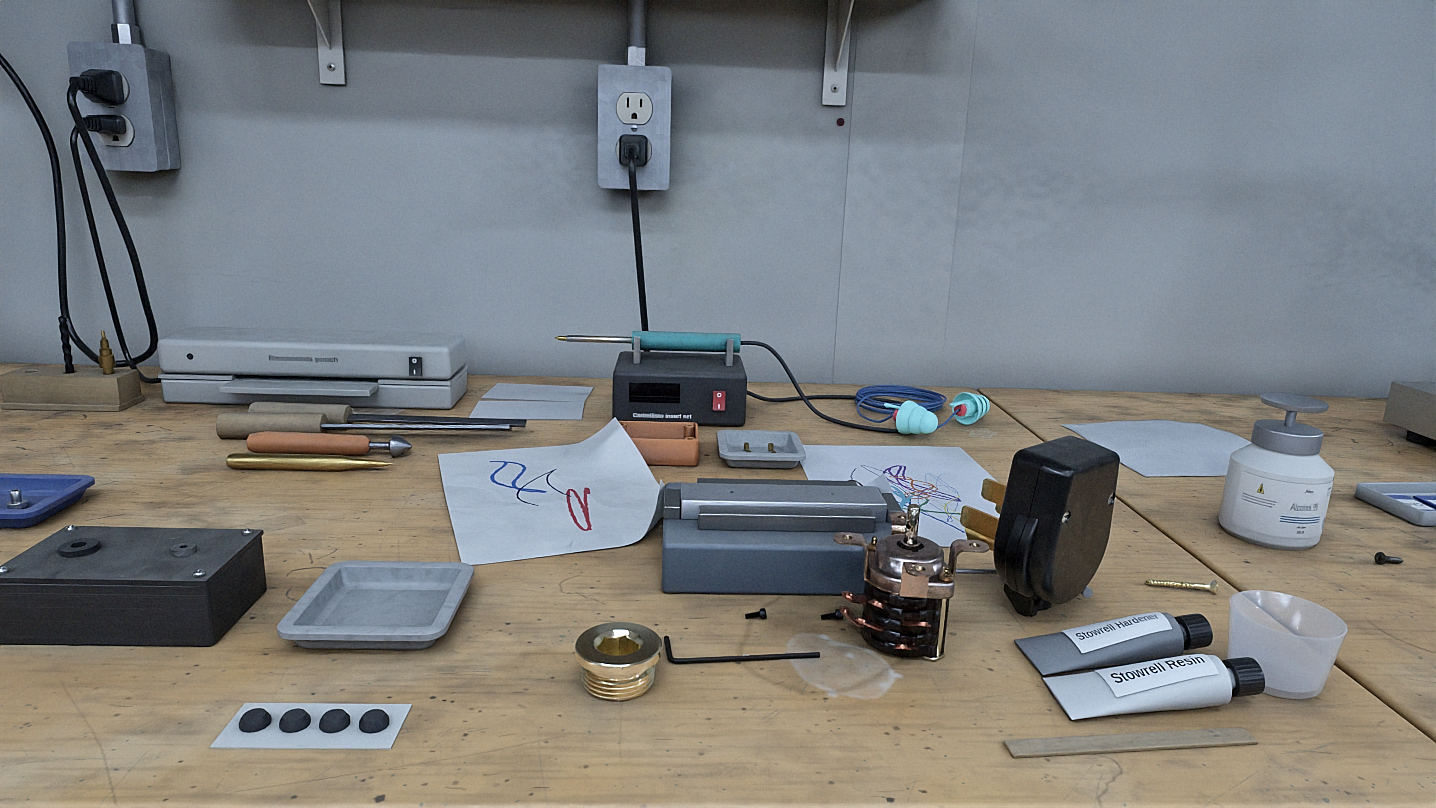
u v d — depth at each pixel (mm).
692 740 370
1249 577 543
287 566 509
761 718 386
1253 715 402
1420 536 618
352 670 410
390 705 384
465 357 881
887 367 994
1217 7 914
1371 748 381
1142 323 995
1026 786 350
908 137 932
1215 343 1005
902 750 369
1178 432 845
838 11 893
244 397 818
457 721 376
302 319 951
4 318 937
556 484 651
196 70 885
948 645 452
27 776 334
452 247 940
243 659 415
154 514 573
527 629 452
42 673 398
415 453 709
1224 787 353
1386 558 567
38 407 782
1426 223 981
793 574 494
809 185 940
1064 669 426
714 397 799
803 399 845
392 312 954
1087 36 915
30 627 417
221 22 875
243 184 914
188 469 655
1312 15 920
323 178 916
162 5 869
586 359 976
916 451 760
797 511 512
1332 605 511
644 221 942
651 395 799
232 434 719
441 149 914
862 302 974
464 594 463
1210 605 505
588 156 923
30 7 864
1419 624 492
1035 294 981
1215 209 966
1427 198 974
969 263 969
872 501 527
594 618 465
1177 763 367
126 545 448
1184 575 543
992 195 952
